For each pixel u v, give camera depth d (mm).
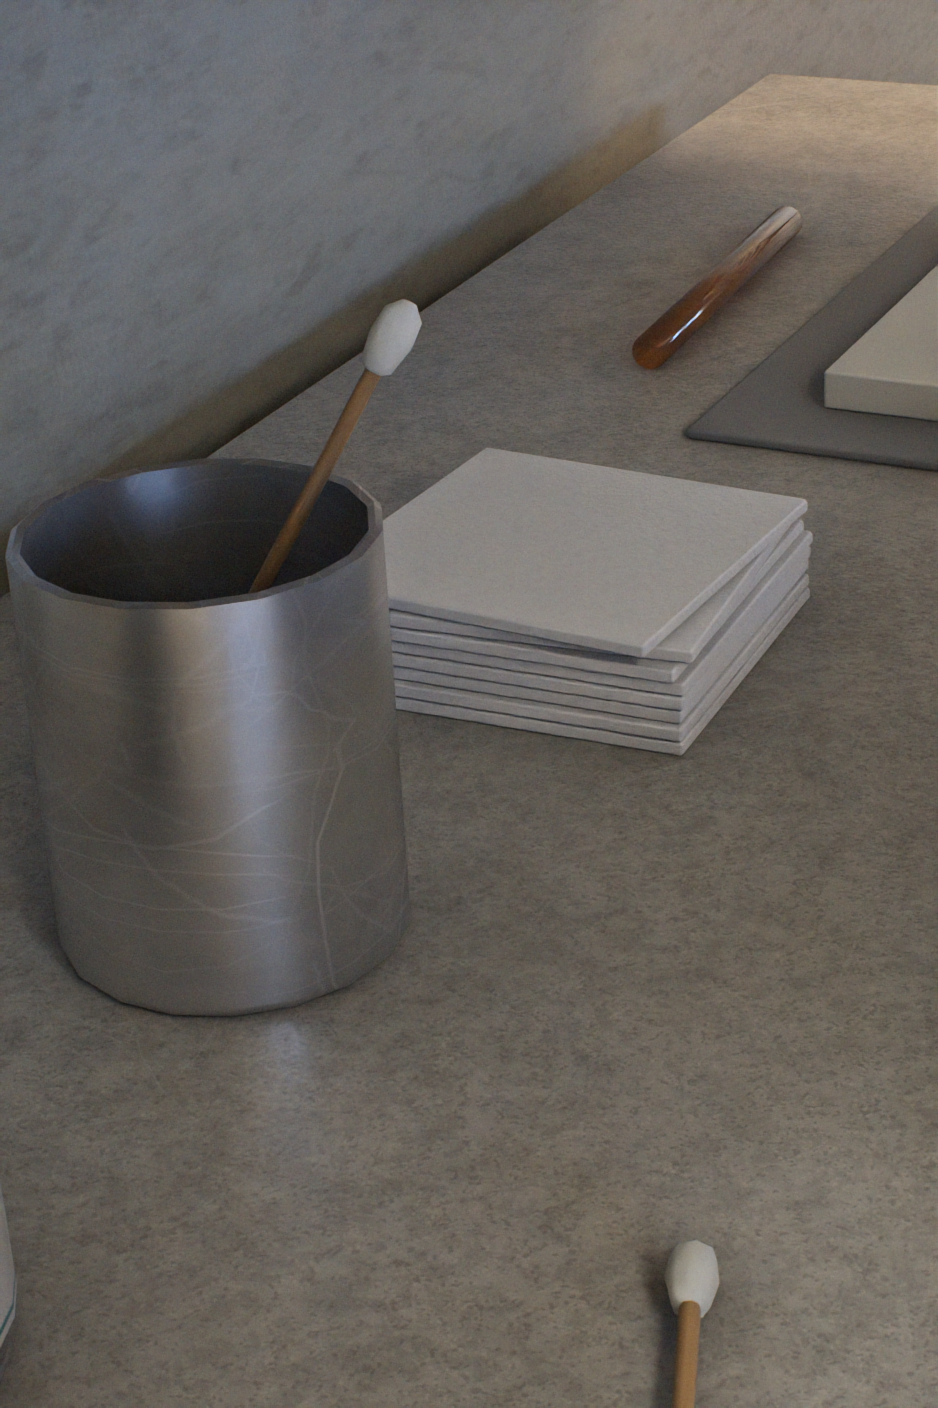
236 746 286
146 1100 289
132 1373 251
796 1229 264
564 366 477
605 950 310
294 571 315
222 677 282
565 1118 282
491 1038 296
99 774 290
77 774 292
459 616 353
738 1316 254
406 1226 268
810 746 350
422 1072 291
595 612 350
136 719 284
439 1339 253
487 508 381
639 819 336
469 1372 249
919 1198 268
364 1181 275
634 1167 274
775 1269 259
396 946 313
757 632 371
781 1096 284
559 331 492
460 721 361
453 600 355
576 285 514
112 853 294
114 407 462
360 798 297
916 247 518
